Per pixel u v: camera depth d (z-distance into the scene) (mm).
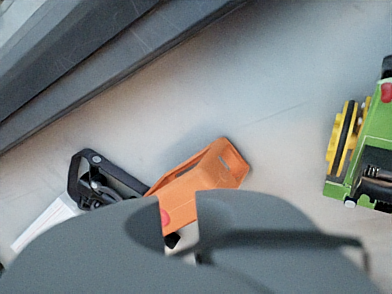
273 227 76
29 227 409
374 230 231
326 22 185
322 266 59
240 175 247
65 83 217
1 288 63
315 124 214
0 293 61
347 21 181
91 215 104
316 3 183
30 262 72
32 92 224
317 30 189
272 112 222
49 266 69
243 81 221
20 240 435
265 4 194
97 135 301
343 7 179
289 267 60
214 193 122
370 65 186
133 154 294
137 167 299
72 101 222
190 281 59
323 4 182
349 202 217
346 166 218
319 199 238
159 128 268
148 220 110
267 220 80
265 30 200
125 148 294
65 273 66
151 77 249
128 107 271
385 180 182
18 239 436
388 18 172
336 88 199
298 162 231
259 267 61
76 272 66
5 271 70
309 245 66
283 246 67
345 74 193
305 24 190
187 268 63
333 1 179
